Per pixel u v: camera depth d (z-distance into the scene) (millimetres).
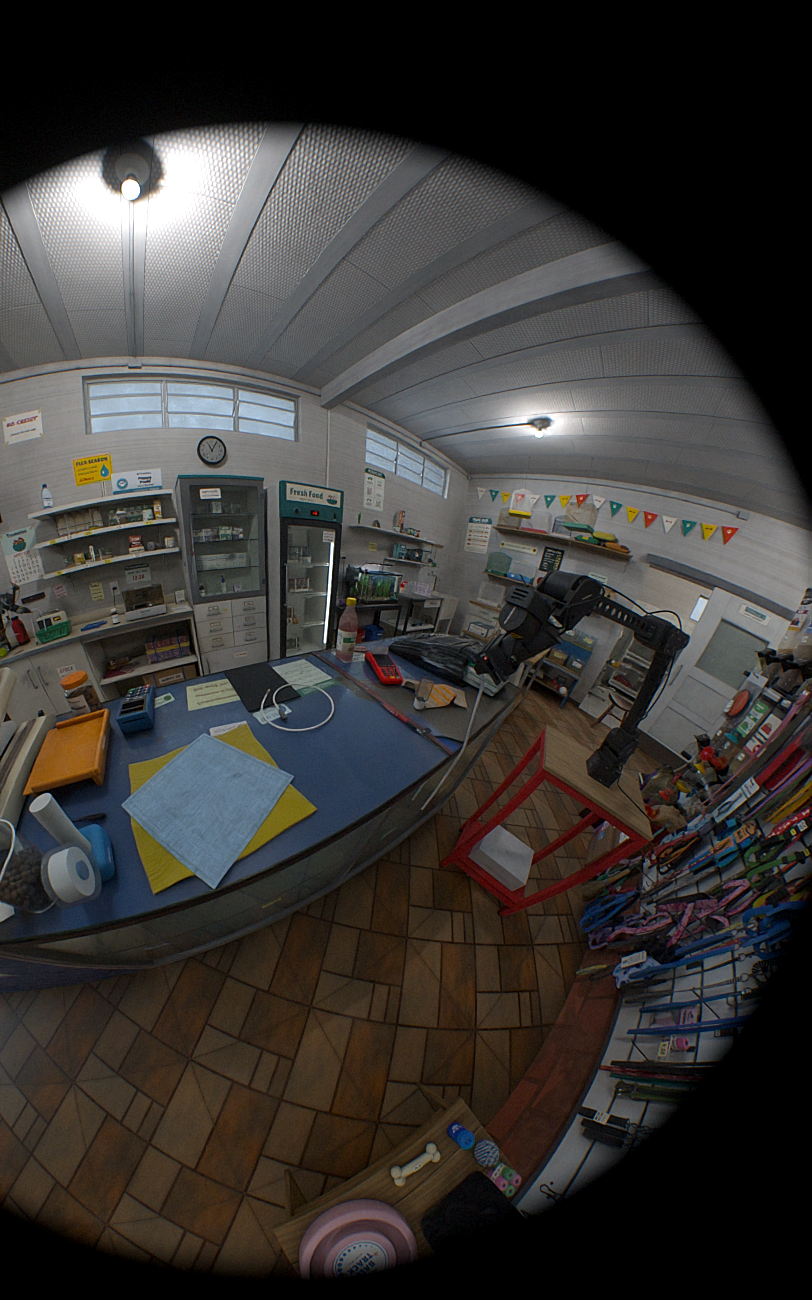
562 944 457
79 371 623
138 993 531
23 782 342
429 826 1159
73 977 366
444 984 524
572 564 1693
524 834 984
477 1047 287
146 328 514
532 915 624
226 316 537
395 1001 516
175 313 459
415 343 555
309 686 683
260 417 1380
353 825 350
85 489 1152
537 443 1073
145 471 1164
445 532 2851
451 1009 436
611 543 1101
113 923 214
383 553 2617
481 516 2574
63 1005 406
